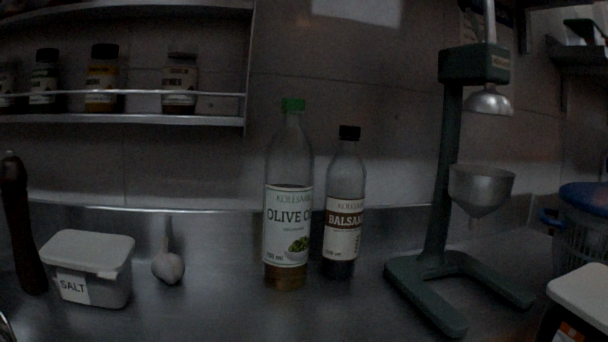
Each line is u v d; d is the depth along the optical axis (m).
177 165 0.522
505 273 0.530
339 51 0.582
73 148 0.457
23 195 0.303
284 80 0.559
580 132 0.905
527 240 0.694
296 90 0.568
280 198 0.459
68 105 0.439
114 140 0.481
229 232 0.543
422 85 0.645
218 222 0.535
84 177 0.469
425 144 0.666
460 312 0.417
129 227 0.487
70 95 0.438
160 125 0.505
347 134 0.508
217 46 0.516
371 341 0.362
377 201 0.647
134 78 0.479
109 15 0.422
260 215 0.556
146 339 0.308
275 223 0.465
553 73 0.803
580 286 0.260
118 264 0.338
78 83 0.445
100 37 0.447
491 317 0.390
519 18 0.713
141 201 0.509
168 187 0.522
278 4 0.536
